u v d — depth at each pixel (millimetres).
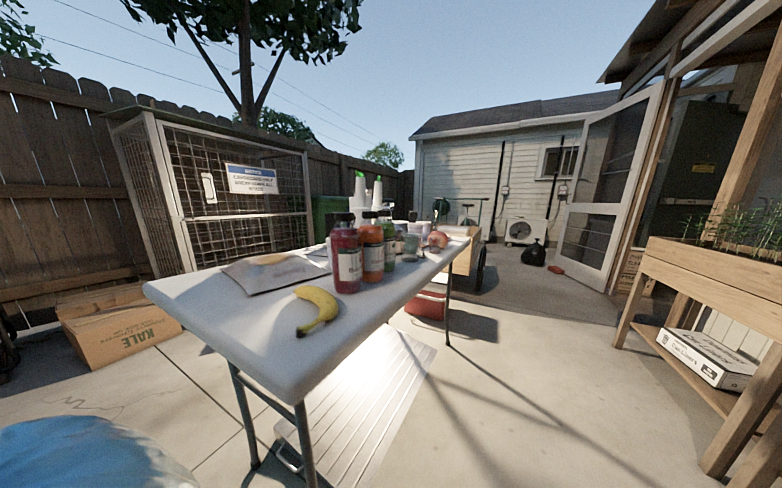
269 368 264
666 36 1793
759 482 587
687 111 2066
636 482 704
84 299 1392
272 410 943
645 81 2083
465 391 1059
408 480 711
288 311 397
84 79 1453
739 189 1077
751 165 1041
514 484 703
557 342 1445
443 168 5296
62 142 1415
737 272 729
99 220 1604
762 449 584
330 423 851
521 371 1190
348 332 338
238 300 435
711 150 2184
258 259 590
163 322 1367
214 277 560
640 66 2159
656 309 1920
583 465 755
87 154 1513
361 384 1039
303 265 577
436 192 5517
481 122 4855
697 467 742
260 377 269
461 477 721
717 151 2190
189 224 2001
